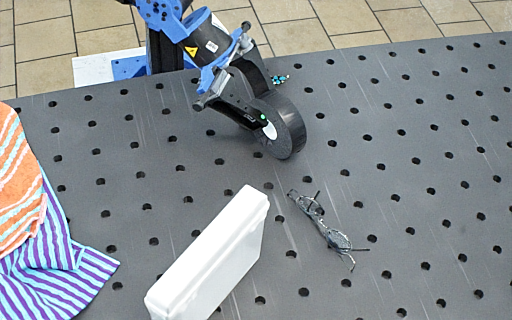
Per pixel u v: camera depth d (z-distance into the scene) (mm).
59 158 897
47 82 2091
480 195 830
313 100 935
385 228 806
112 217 829
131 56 1447
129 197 846
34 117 933
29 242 799
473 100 931
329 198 835
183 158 880
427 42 1006
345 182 849
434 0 2300
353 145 885
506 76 960
